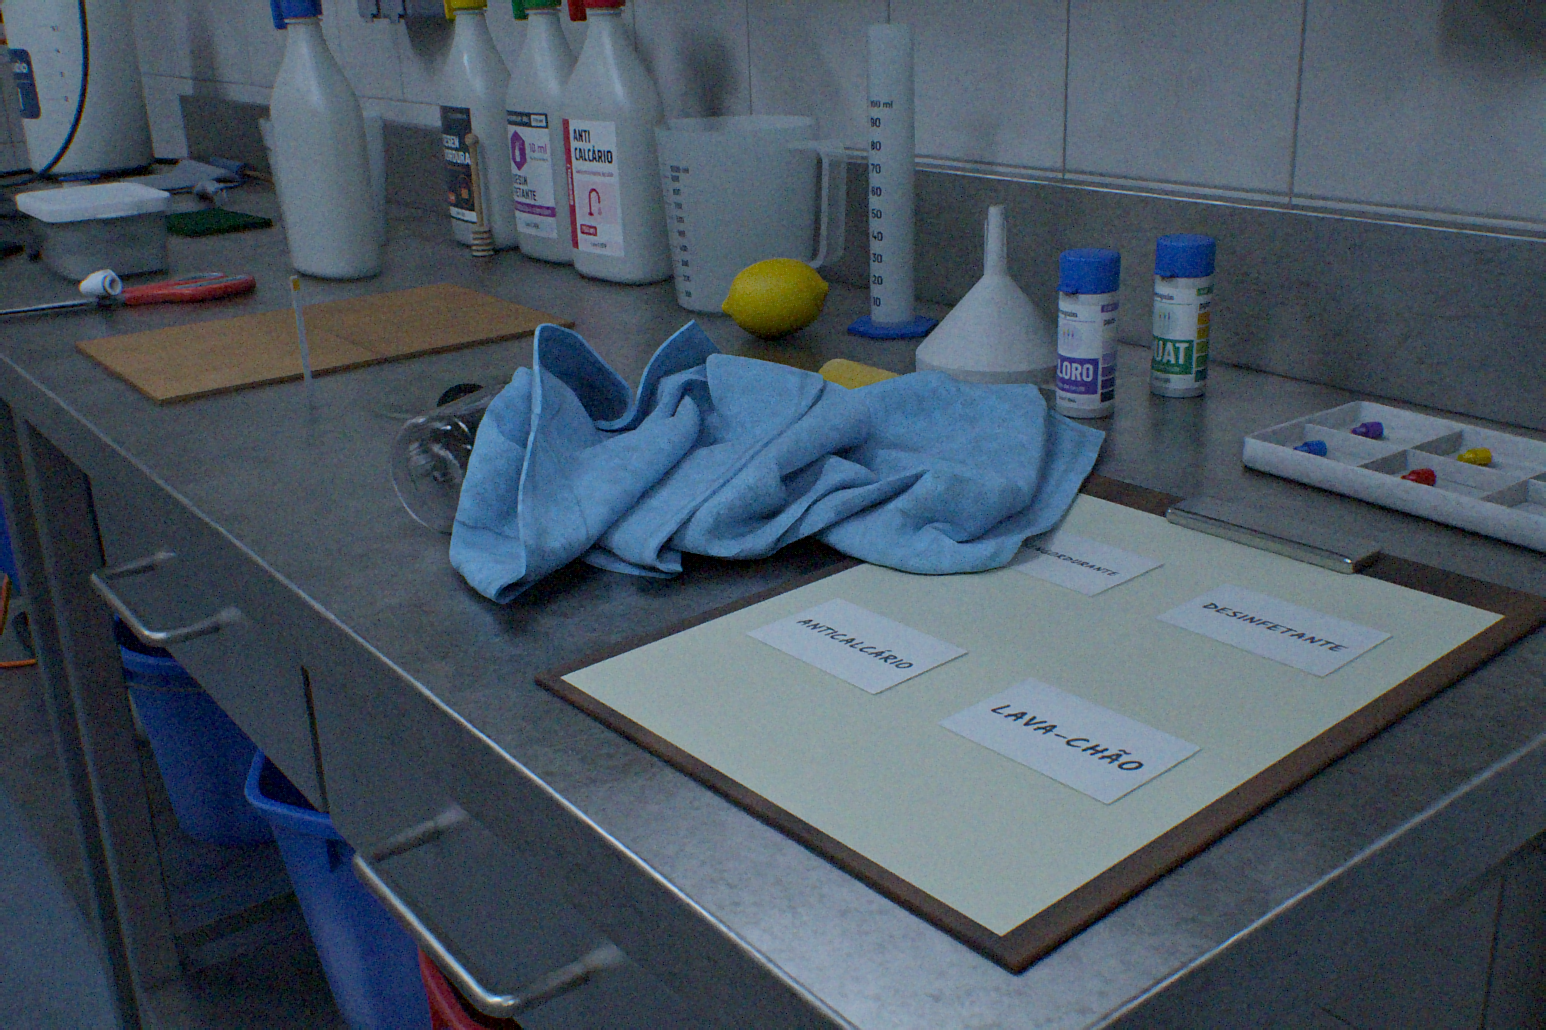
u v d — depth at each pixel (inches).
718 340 40.80
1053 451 29.42
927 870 16.35
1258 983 15.77
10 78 131.25
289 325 43.83
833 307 44.29
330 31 77.54
